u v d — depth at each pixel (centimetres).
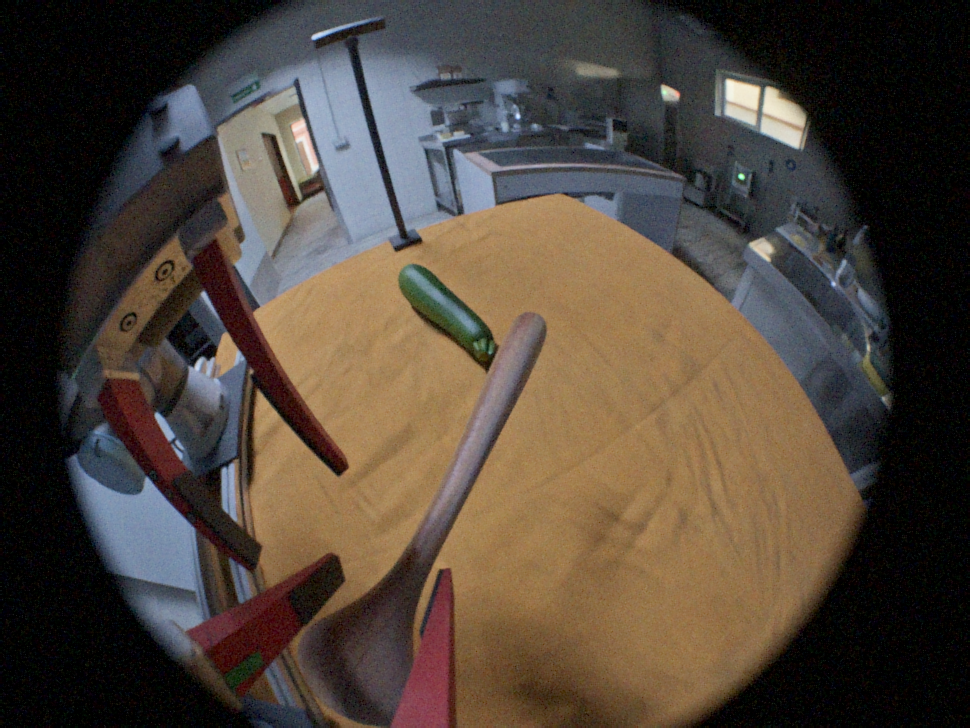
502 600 17.1
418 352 34.2
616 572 16.8
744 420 21.4
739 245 199.9
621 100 209.3
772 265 32.4
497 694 10.7
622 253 42.5
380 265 49.4
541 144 257.1
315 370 35.2
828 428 22.0
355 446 27.6
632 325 32.3
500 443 25.9
